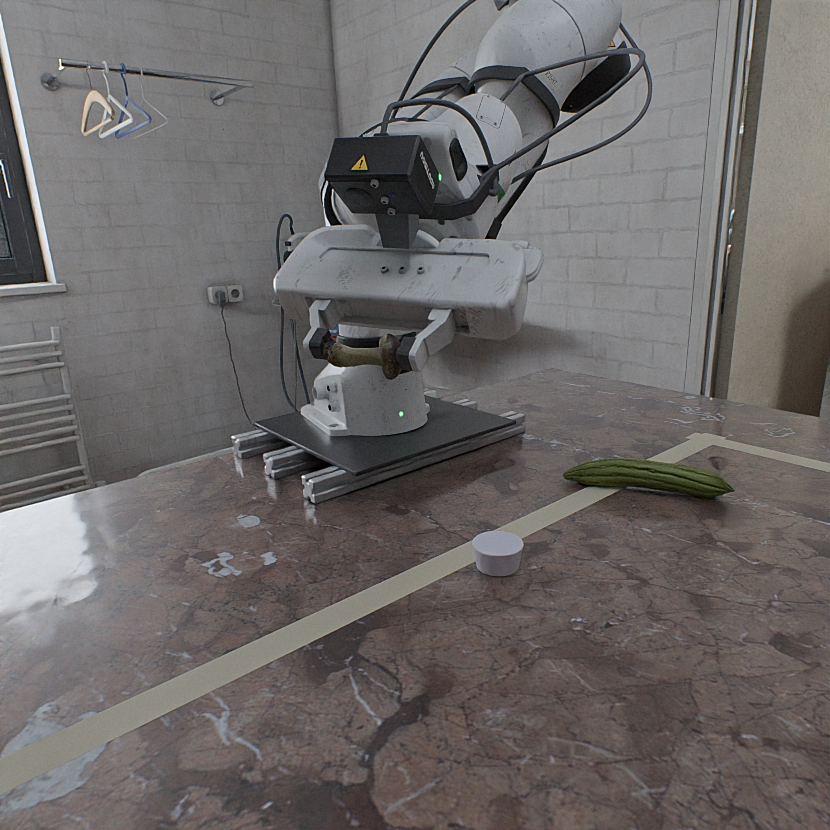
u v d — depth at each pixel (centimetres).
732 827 34.2
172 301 263.1
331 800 36.8
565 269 211.4
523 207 219.7
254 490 81.4
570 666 47.0
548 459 87.8
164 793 37.7
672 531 66.4
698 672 45.8
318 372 315.8
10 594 59.6
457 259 46.1
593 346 209.3
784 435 93.5
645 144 180.2
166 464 275.9
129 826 35.6
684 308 181.7
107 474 260.9
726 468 82.2
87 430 252.4
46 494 247.7
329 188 81.6
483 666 47.3
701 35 162.2
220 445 290.2
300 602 56.4
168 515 75.1
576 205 202.6
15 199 234.0
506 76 63.4
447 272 45.0
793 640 48.8
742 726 40.8
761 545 62.9
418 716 42.8
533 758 39.1
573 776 37.7
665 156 176.4
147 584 60.4
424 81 244.3
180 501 78.9
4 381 230.8
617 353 202.6
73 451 250.7
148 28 236.9
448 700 44.1
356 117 282.9
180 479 86.0
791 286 203.5
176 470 89.4
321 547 66.1
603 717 42.0
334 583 59.2
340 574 60.8
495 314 42.2
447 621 52.9
